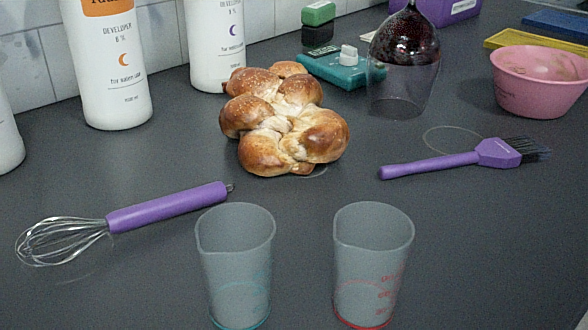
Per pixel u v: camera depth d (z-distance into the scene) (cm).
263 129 54.2
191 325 38.0
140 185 52.8
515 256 44.7
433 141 61.3
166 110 67.2
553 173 55.9
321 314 38.9
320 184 53.4
